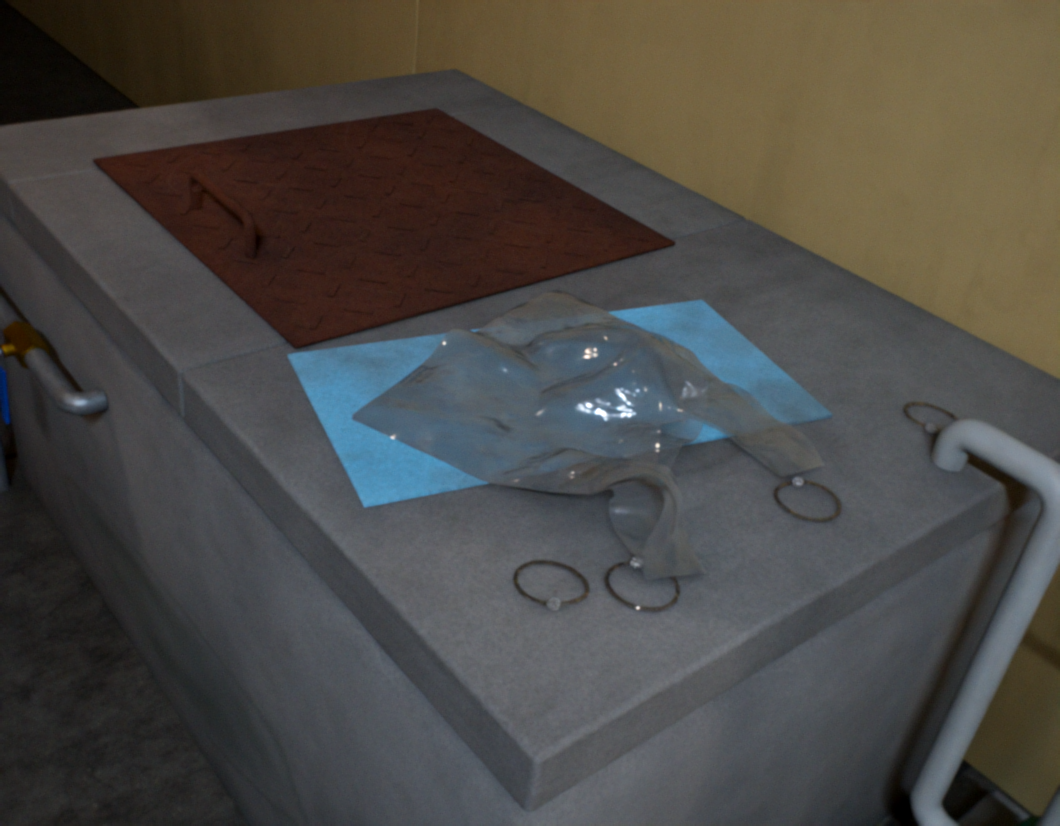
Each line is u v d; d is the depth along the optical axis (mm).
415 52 2005
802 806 1120
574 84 1697
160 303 1130
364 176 1445
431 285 1213
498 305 1204
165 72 2908
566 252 1316
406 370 1068
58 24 3458
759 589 863
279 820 1168
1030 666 1345
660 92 1563
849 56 1313
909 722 1220
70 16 3355
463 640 784
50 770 1302
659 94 1566
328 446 958
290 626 985
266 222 1301
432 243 1301
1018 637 1026
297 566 946
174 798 1289
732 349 1171
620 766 805
